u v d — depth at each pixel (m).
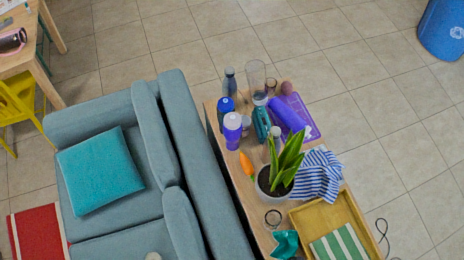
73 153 1.717
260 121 1.460
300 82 2.669
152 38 2.891
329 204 1.346
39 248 1.930
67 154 1.724
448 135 2.442
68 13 3.091
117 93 1.861
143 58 2.772
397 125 2.482
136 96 1.570
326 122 2.485
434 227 2.059
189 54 2.798
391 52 2.876
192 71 2.705
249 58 2.785
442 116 2.535
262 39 2.900
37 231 1.990
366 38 2.952
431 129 2.469
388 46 2.914
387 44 2.926
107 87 2.615
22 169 2.225
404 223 2.085
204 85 2.636
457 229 2.039
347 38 2.941
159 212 1.702
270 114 1.567
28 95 2.022
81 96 2.568
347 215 1.321
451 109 2.575
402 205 2.153
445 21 2.539
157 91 1.871
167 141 1.484
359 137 2.424
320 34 2.953
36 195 2.130
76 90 2.598
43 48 2.847
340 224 1.302
